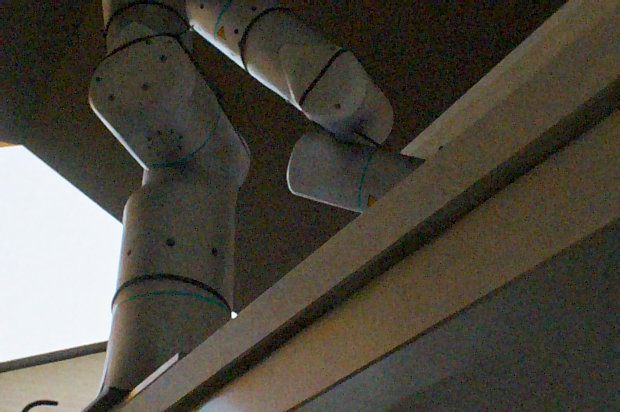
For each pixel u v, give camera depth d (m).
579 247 0.275
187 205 0.810
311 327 0.410
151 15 0.907
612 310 0.414
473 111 2.679
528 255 0.292
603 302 0.406
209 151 0.889
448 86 5.489
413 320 0.339
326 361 0.389
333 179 1.097
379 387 0.381
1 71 6.517
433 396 0.512
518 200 0.305
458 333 0.332
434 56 5.386
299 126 6.221
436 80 5.496
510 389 0.506
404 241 0.349
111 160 7.333
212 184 0.845
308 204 6.716
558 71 0.293
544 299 0.308
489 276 0.307
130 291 0.762
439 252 0.338
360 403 0.398
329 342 0.391
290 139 6.341
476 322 0.323
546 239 0.287
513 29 5.051
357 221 0.383
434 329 0.328
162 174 0.881
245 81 6.147
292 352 0.420
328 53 0.996
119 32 0.903
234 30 1.063
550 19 2.463
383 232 0.361
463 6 5.083
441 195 0.332
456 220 0.336
